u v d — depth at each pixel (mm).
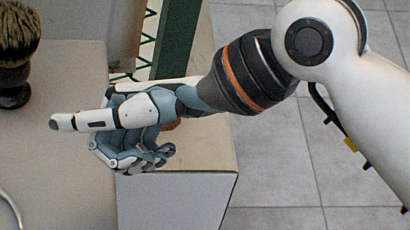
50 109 872
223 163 1214
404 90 634
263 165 2067
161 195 1237
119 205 1245
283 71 667
